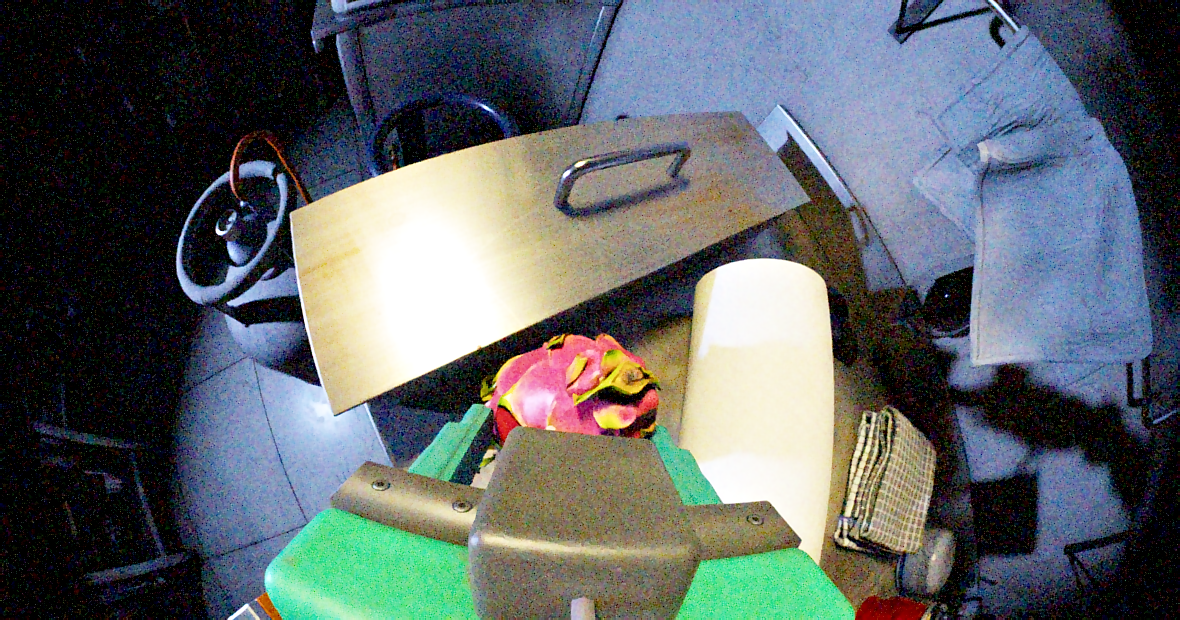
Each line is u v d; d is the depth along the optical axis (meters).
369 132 0.557
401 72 0.485
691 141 0.310
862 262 0.406
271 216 0.425
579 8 0.548
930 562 0.243
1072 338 0.091
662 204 0.263
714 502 0.096
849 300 0.439
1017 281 0.141
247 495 0.590
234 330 0.365
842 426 0.350
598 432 0.133
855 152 0.365
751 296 0.232
